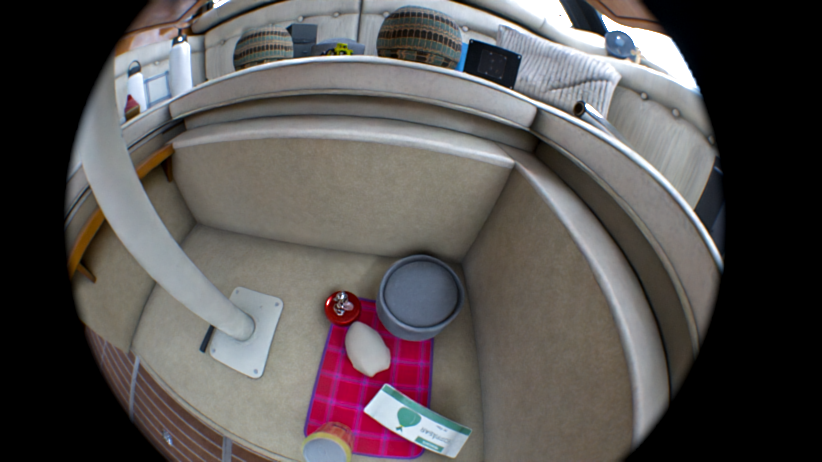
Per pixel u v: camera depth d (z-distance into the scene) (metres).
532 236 0.249
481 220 0.402
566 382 0.112
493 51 0.272
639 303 0.086
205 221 0.450
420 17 0.228
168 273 0.116
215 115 0.326
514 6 0.373
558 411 0.097
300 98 0.332
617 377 0.053
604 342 0.090
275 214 0.415
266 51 0.310
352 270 0.457
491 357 0.278
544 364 0.159
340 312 0.344
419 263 0.404
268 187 0.361
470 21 0.490
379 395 0.239
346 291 0.378
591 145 0.168
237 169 0.327
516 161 0.304
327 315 0.333
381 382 0.275
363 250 0.488
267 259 0.435
